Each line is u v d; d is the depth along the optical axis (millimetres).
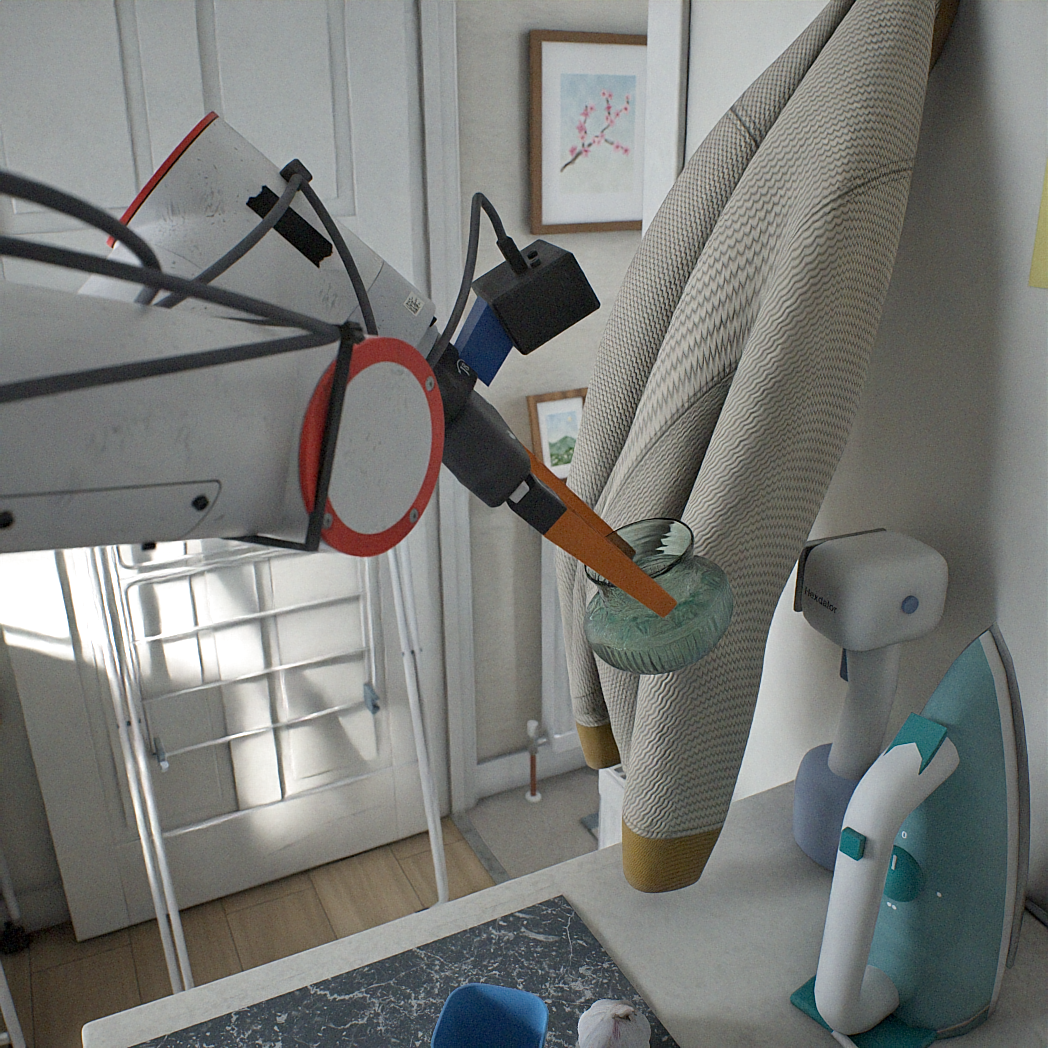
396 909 2031
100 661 1779
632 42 1920
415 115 1769
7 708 1817
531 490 479
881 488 878
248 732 1935
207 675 1891
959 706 616
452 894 2072
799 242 668
